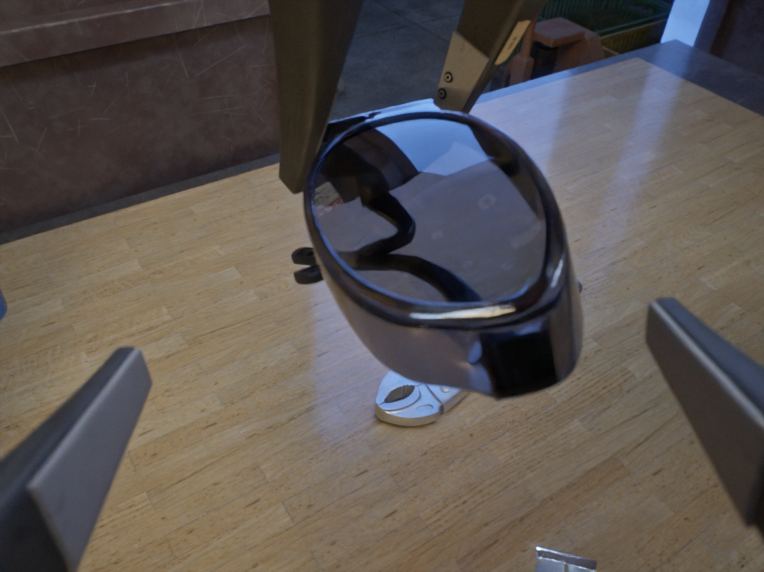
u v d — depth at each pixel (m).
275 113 1.073
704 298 0.625
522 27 0.202
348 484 0.467
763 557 0.438
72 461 0.095
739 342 0.584
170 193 0.722
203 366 0.541
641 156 0.813
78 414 0.101
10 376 0.527
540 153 0.809
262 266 0.636
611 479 0.477
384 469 0.477
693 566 0.432
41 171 0.913
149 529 0.437
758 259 0.671
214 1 0.879
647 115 0.892
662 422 0.517
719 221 0.718
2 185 0.894
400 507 0.455
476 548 0.436
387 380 0.518
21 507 0.084
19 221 0.937
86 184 0.961
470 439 0.498
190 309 0.589
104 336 0.562
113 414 0.108
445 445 0.494
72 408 0.102
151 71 0.917
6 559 0.080
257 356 0.551
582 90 0.941
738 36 1.520
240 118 1.042
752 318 0.607
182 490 0.459
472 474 0.476
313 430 0.499
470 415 0.515
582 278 0.640
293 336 0.570
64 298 0.594
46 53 0.801
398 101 2.799
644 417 0.520
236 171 0.759
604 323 0.595
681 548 0.441
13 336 0.558
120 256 0.639
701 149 0.831
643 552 0.438
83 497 0.097
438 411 0.498
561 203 0.732
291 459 0.480
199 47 0.936
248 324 0.578
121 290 0.604
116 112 0.924
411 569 0.424
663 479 0.479
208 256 0.644
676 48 1.070
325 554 0.429
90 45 0.824
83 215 0.687
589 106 0.905
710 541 0.445
